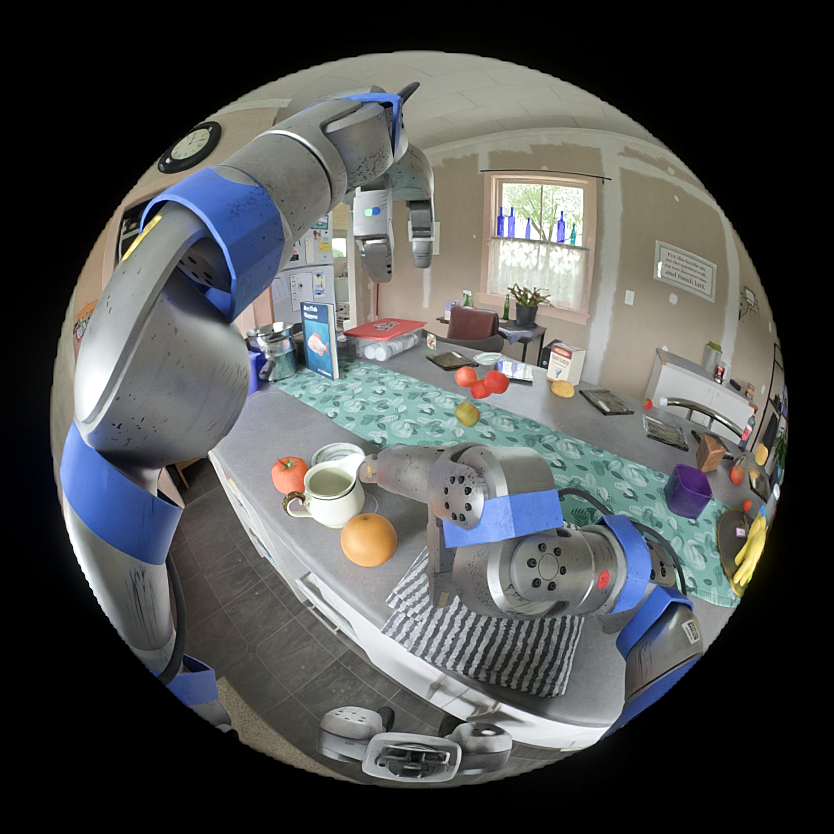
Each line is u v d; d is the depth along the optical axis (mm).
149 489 80
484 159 1969
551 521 140
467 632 252
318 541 384
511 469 146
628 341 1993
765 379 1082
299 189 82
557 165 1639
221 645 800
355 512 393
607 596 138
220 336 85
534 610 121
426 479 202
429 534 222
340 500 376
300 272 1990
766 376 1062
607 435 626
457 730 323
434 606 215
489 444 595
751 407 1076
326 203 102
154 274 51
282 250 91
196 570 1103
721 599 198
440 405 733
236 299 83
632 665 103
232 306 86
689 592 249
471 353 1094
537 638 234
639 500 435
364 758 186
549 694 182
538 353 2576
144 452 71
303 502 363
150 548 67
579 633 237
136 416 58
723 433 1323
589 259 1904
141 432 63
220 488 1650
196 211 53
